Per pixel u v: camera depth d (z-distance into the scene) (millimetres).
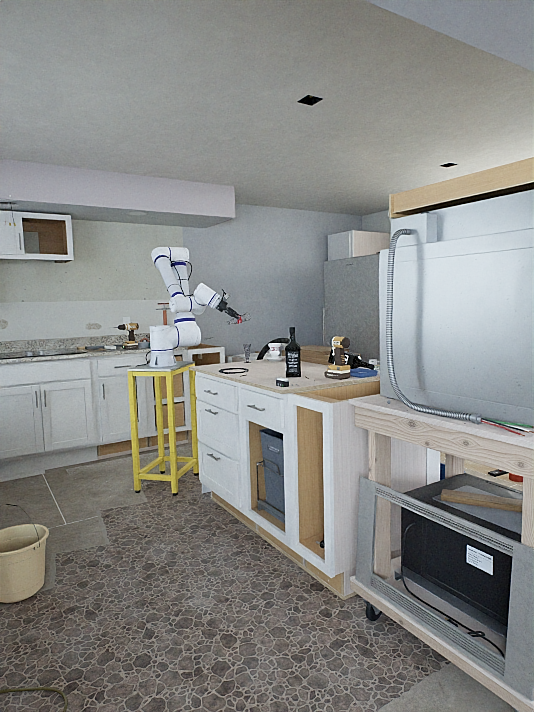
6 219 3857
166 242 4913
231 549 2586
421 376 1750
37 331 4334
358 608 2063
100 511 3110
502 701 1572
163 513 3055
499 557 1594
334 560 2066
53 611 2096
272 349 3337
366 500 1911
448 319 1633
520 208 1454
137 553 2570
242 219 5359
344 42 2056
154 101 2600
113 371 4082
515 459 1345
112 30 1922
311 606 2085
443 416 1579
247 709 1565
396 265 1810
